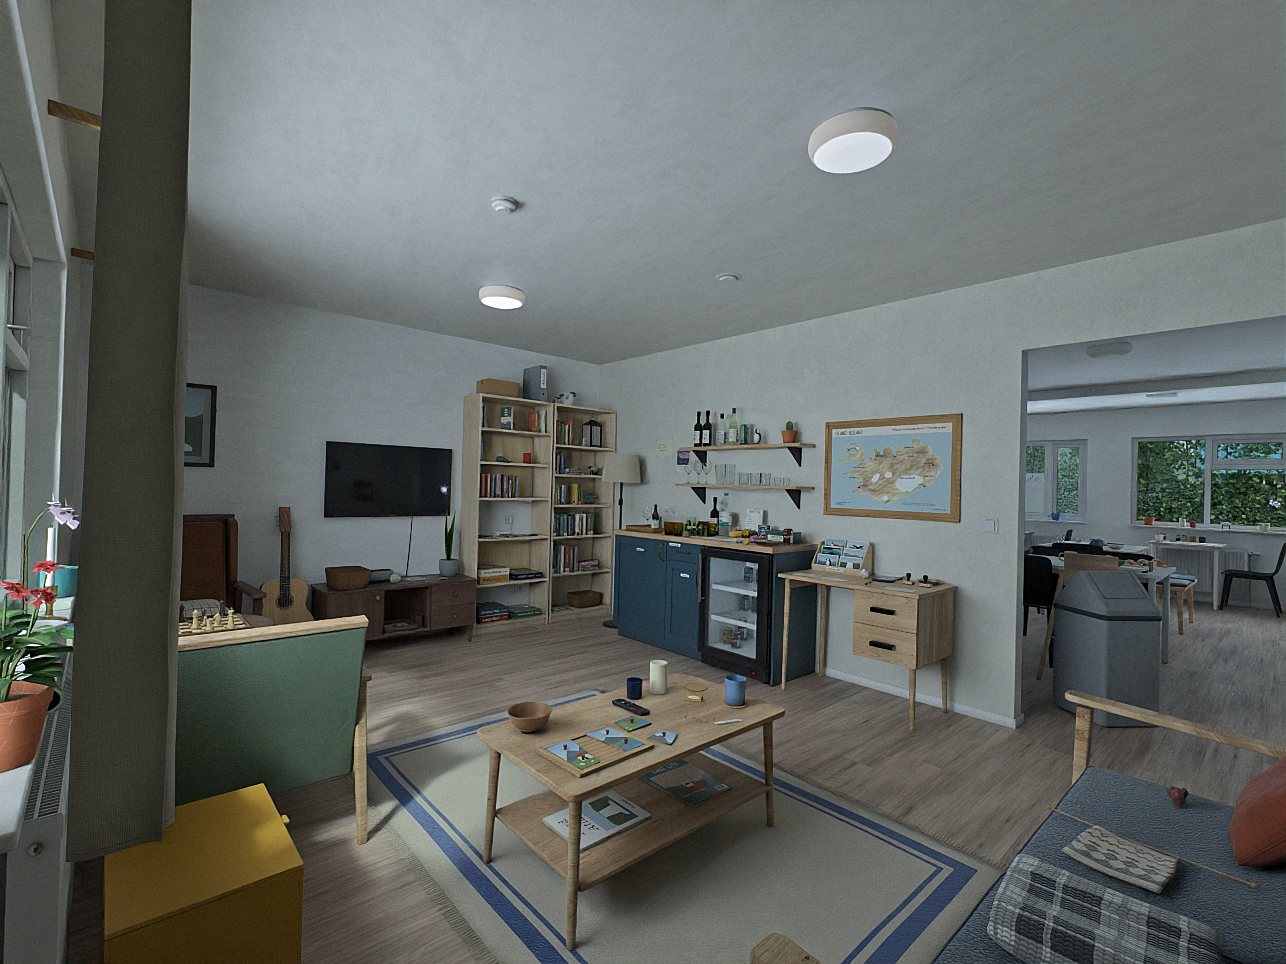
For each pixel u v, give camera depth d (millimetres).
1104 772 1871
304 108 1971
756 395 4604
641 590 4754
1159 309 2846
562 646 4641
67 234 2373
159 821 674
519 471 5452
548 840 1846
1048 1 1465
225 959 1333
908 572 3702
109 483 645
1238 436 7370
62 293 2383
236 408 4013
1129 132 1981
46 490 2360
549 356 5679
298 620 4055
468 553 4948
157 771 673
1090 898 1155
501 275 3518
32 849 1022
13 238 1999
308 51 1706
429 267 3417
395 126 2058
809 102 1871
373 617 4190
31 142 1512
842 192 2431
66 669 1806
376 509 4563
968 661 3433
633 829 1918
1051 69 1698
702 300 3888
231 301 3987
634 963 1577
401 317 4492
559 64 1732
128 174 658
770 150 2143
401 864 1966
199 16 1586
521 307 4152
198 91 1898
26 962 1024
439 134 2099
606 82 1804
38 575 2155
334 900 1790
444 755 2740
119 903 1287
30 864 1025
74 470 3486
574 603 5666
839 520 4058
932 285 3491
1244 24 1520
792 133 2037
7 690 943
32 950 1028
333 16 1574
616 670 4078
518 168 2312
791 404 4366
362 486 4492
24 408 2282
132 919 1242
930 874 1978
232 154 2266
